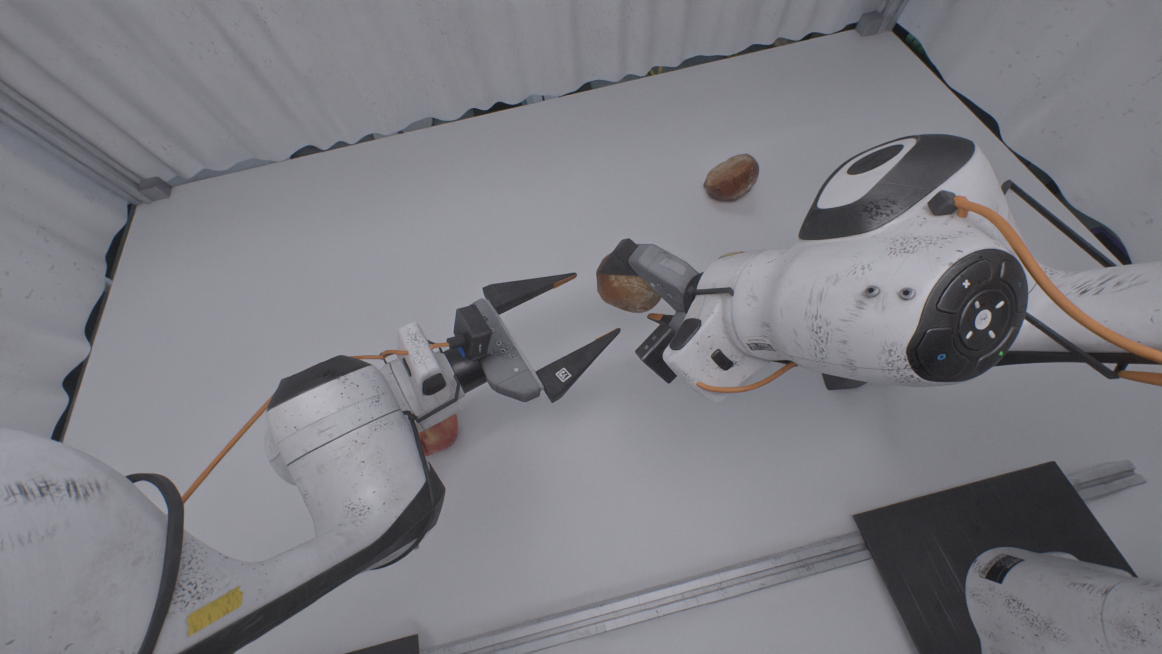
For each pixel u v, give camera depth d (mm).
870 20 991
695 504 605
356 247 859
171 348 788
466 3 818
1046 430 611
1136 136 675
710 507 601
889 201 239
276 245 878
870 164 269
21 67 742
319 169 968
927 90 927
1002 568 489
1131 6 645
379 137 2164
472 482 642
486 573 587
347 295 809
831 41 1023
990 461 599
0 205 745
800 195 829
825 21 1017
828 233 263
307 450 317
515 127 978
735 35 989
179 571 179
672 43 979
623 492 619
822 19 1016
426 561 600
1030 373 648
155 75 803
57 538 145
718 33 988
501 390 474
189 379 757
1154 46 626
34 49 719
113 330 816
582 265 797
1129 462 559
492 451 660
